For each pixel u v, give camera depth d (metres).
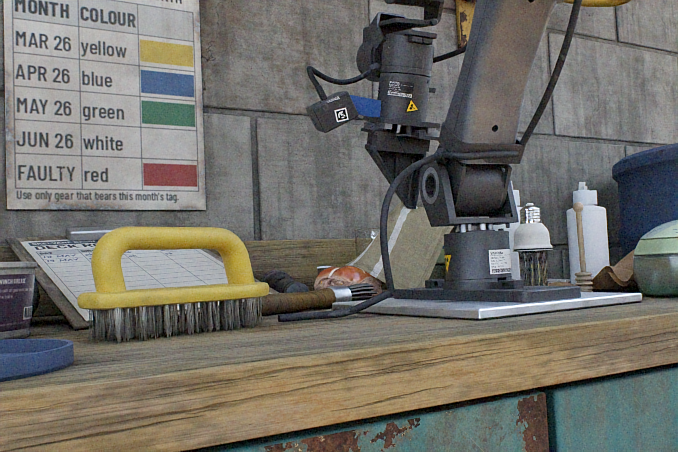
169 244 0.512
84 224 0.921
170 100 0.989
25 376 0.323
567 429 0.469
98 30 0.945
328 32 1.139
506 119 0.633
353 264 0.844
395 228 0.835
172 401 0.323
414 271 0.812
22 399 0.291
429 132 0.781
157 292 0.486
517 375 0.434
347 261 1.060
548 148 1.381
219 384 0.335
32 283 0.553
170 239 0.511
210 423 0.331
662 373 0.525
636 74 1.542
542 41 1.396
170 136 0.985
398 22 0.784
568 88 1.425
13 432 0.288
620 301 0.613
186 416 0.326
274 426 0.348
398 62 0.782
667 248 0.671
